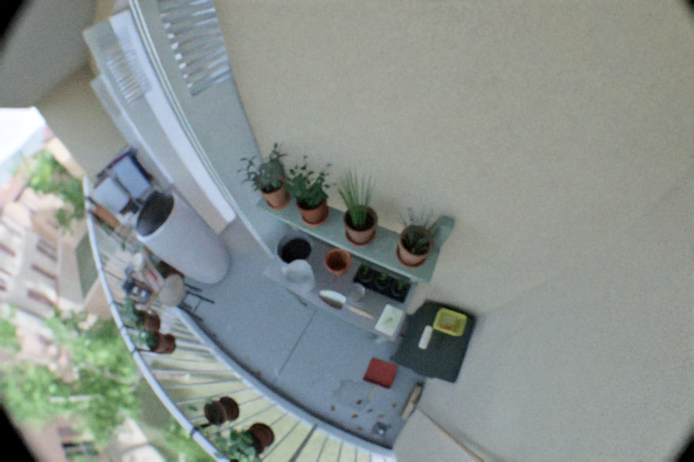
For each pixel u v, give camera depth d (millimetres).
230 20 350
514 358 548
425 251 583
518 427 318
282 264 1053
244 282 1790
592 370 218
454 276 855
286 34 360
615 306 234
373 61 356
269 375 1318
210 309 1609
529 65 218
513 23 180
